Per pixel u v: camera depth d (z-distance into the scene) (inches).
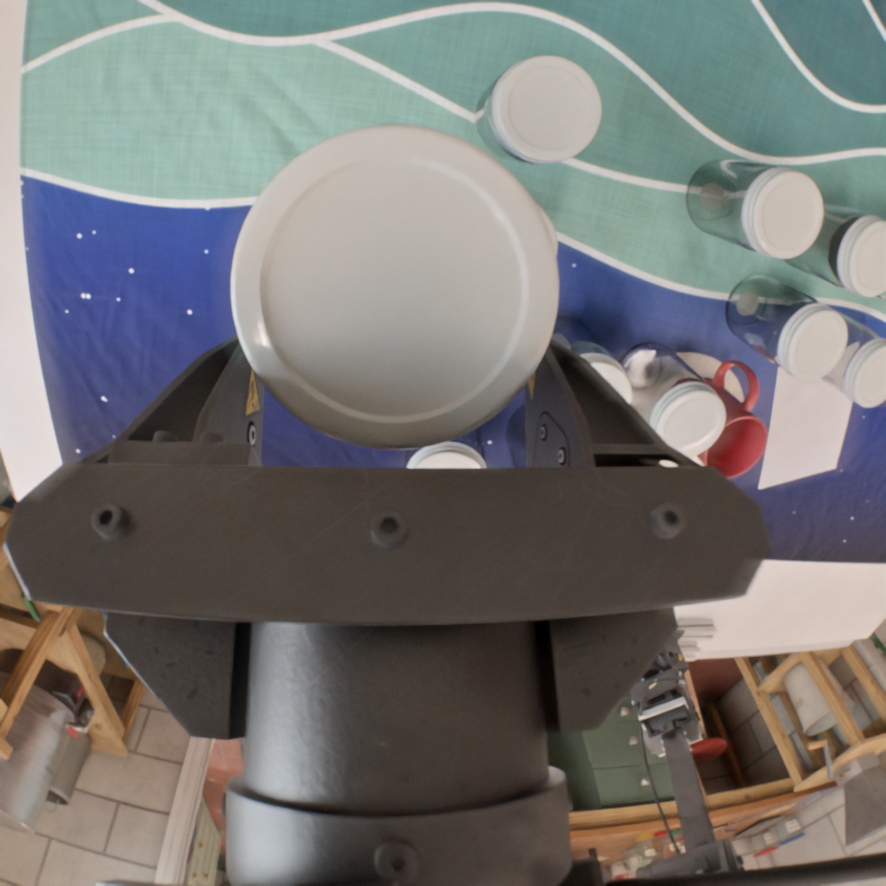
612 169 16.86
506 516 2.53
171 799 60.02
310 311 4.10
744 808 56.37
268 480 2.49
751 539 2.58
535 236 3.99
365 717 2.50
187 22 12.94
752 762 82.95
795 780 58.91
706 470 2.79
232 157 15.80
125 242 16.96
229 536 2.32
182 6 12.58
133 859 50.18
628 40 14.25
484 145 16.28
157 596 2.12
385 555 2.37
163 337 19.26
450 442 17.51
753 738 84.96
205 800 120.79
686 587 2.41
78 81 13.35
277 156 15.96
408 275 4.07
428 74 14.83
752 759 83.14
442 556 2.39
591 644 3.43
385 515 2.37
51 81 13.11
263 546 2.32
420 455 17.63
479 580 2.35
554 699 3.27
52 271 17.12
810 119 15.50
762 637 34.95
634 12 13.68
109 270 17.47
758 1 13.09
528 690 3.03
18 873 40.83
